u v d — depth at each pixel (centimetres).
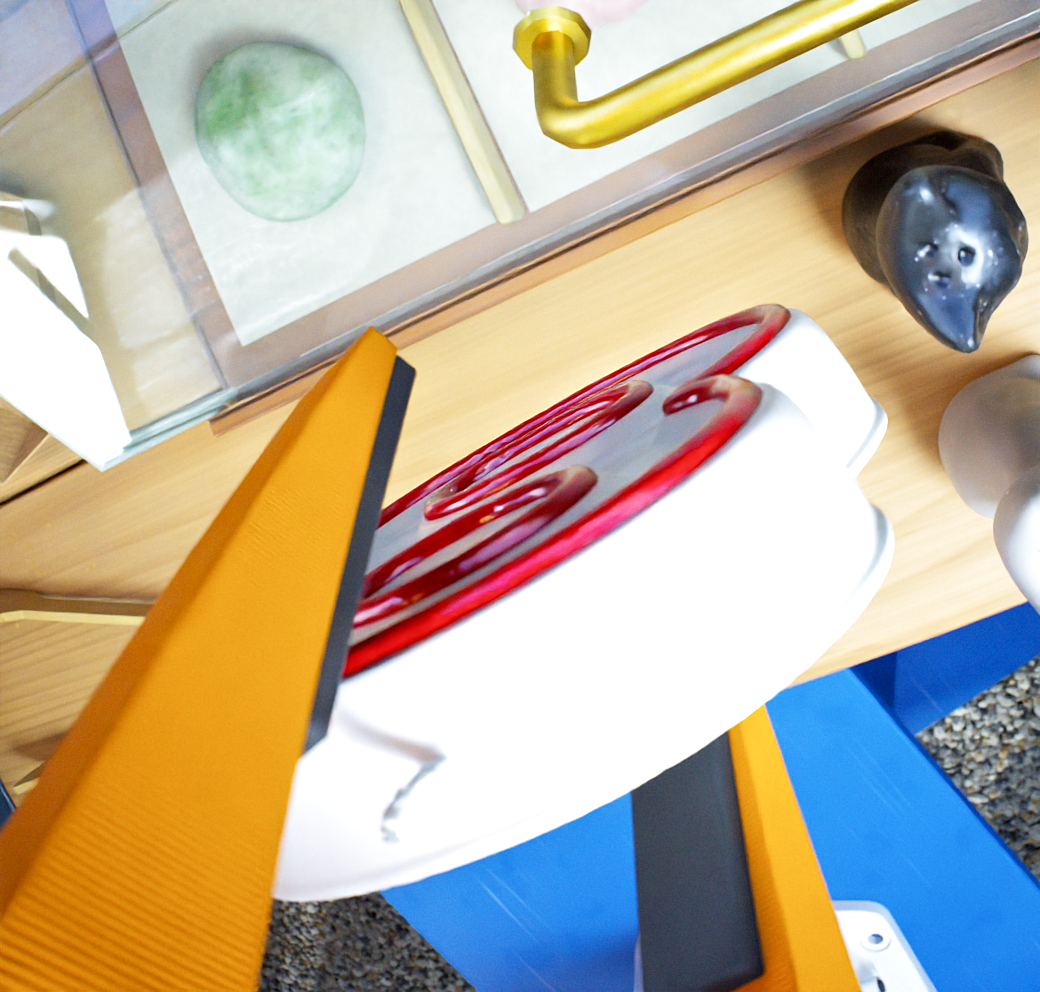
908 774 56.3
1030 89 32.4
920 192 22.2
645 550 5.4
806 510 5.9
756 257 34.8
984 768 126.3
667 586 5.4
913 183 22.4
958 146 32.0
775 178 34.3
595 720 5.2
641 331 35.8
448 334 37.1
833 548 5.9
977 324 23.2
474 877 62.8
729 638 5.4
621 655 5.3
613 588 5.3
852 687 56.1
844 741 56.7
